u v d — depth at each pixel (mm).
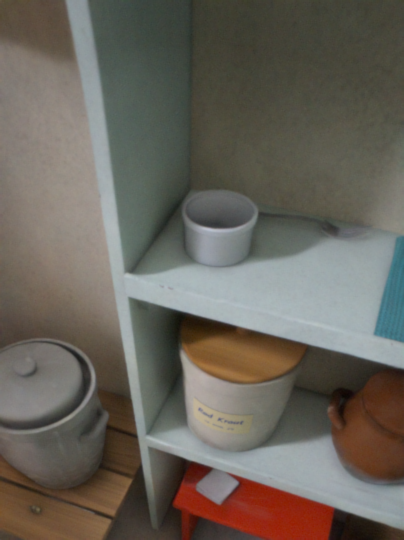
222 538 1203
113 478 1003
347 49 481
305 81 507
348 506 754
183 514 1038
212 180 631
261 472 775
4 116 665
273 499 1007
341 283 538
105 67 377
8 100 645
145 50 428
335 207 601
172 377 869
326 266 555
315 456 806
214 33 507
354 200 585
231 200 559
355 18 468
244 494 1013
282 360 646
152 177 521
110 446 1049
